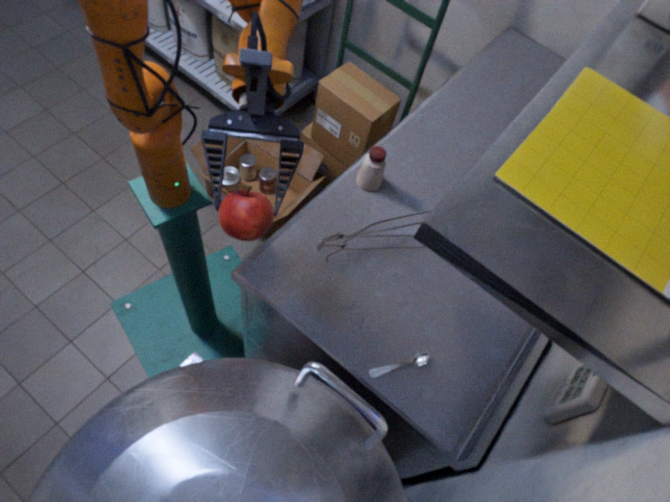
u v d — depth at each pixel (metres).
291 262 1.011
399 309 0.998
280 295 0.970
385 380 0.917
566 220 0.499
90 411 1.597
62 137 2.129
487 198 0.504
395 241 1.081
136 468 0.355
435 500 0.927
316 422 0.452
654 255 0.495
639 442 0.467
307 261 1.019
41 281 1.790
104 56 0.709
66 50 2.395
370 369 0.923
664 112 0.631
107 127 2.197
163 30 2.335
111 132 2.186
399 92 2.117
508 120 1.350
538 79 1.468
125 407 0.446
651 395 0.430
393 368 0.928
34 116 2.163
